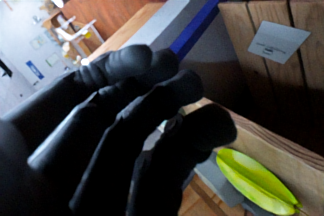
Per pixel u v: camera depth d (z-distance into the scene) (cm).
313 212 20.4
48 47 632.3
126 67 5.2
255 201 22.3
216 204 52.6
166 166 5.6
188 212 54.8
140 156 6.7
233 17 51.7
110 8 216.7
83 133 5.2
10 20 582.0
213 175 34.5
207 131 5.2
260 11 43.6
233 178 25.9
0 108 320.5
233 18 51.9
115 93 6.6
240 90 77.4
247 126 22.8
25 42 601.5
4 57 557.9
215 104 5.7
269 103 59.5
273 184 21.8
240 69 76.7
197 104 30.3
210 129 5.1
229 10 51.5
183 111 37.4
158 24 60.9
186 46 48.9
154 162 5.9
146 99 7.0
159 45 55.5
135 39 62.2
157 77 5.9
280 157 19.5
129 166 5.4
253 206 34.7
